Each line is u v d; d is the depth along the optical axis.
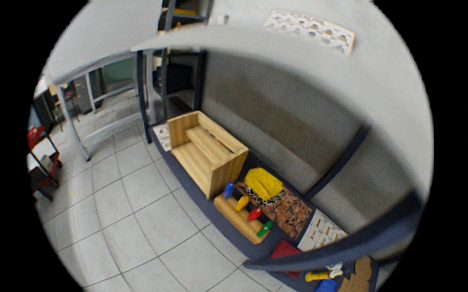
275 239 0.512
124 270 0.300
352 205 0.495
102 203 0.530
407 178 0.176
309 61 0.055
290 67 0.066
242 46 0.081
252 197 0.666
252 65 0.688
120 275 0.262
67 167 0.524
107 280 0.187
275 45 0.064
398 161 0.229
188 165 0.693
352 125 0.420
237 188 0.700
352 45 0.226
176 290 0.329
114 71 1.395
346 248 0.100
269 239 0.511
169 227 0.601
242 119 0.926
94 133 0.665
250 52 0.079
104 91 1.511
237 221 0.501
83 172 0.598
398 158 0.228
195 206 0.736
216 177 0.520
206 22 0.711
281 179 0.797
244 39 0.076
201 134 0.740
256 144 0.922
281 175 0.857
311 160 0.657
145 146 0.988
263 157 0.919
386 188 0.298
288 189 0.747
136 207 0.620
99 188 0.590
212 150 0.665
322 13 0.250
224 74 0.869
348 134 0.450
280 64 0.069
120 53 0.498
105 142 0.897
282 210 0.635
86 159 0.664
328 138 0.542
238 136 1.022
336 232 0.523
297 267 0.194
